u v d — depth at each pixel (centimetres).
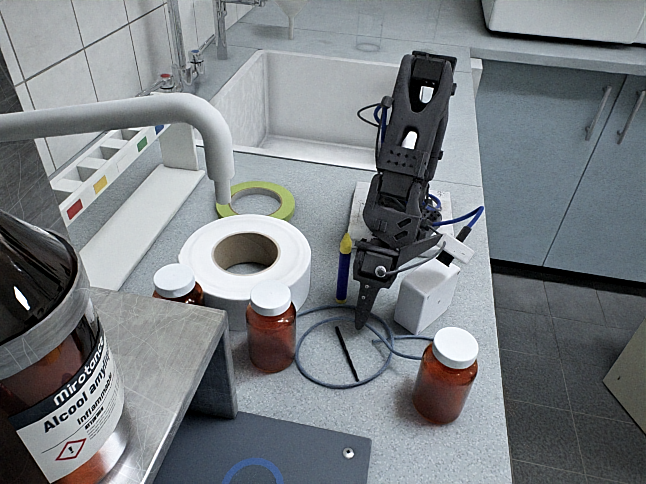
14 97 29.6
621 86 145.2
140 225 69.6
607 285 198.8
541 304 188.7
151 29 102.6
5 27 66.7
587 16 139.4
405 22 157.1
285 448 44.6
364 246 52.1
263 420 46.7
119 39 92.2
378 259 51.9
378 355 54.9
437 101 52.6
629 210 168.8
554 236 180.9
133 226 69.4
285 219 72.3
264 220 64.3
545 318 183.2
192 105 13.6
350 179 83.1
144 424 30.9
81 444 25.0
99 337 24.9
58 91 78.5
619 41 141.8
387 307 60.6
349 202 77.8
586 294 194.2
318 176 83.4
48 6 73.7
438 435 47.8
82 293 22.4
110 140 62.3
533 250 186.4
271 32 142.9
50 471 24.5
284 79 133.3
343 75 129.5
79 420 24.2
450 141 95.5
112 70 91.6
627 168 159.9
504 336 175.4
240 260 64.9
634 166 159.1
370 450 45.0
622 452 143.7
